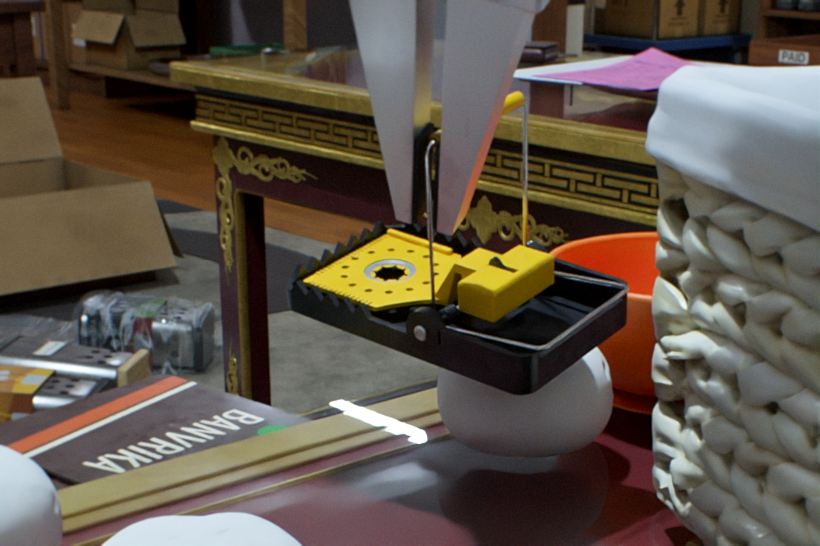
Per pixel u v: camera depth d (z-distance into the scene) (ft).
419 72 1.500
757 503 1.415
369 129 5.340
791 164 1.252
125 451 3.353
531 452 1.807
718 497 1.497
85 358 7.864
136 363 7.895
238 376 6.415
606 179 4.592
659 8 23.355
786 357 1.332
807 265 1.265
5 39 11.238
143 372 8.027
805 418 1.308
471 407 1.790
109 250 10.136
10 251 9.706
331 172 5.626
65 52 18.708
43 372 7.556
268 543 1.252
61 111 18.769
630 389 1.977
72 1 20.452
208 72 5.855
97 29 18.204
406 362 8.955
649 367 1.929
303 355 9.051
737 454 1.460
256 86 5.651
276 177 5.882
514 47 1.428
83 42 20.343
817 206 1.219
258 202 6.204
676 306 1.583
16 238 9.750
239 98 5.869
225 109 5.943
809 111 1.251
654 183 4.465
